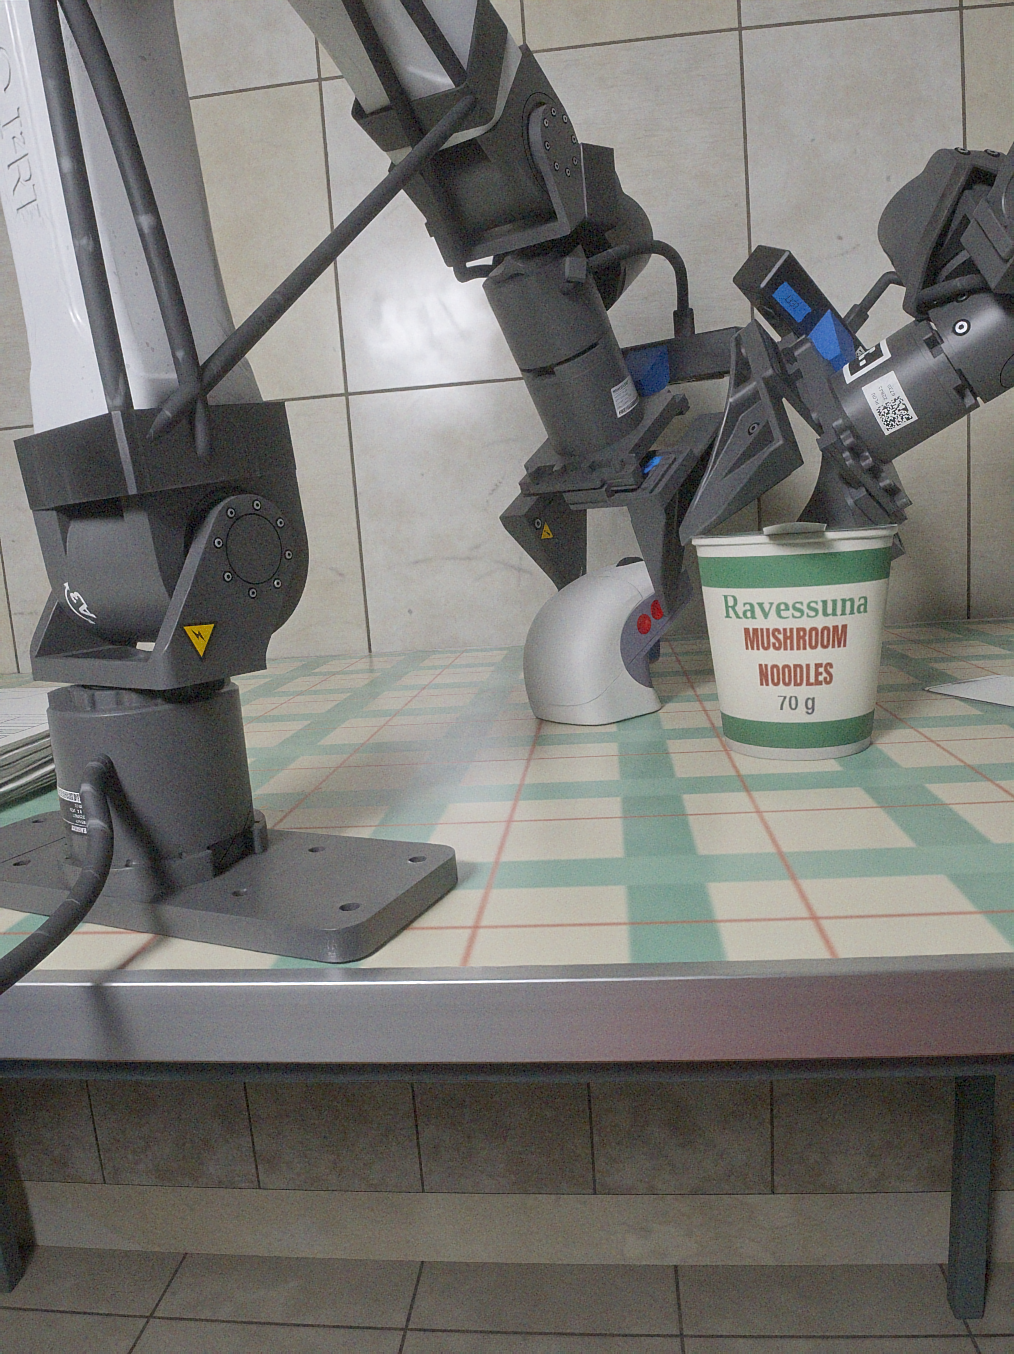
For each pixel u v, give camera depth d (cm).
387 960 25.7
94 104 26.5
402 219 89.0
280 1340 98.6
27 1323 102.2
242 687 77.9
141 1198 111.7
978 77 81.7
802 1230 103.4
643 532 51.7
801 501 89.6
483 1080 28.7
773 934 25.6
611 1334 96.8
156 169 28.2
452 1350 96.2
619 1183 103.8
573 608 53.9
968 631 80.8
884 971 23.0
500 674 75.1
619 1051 24.0
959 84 82.0
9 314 94.4
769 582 41.2
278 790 44.3
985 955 23.3
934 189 46.8
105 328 25.3
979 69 81.6
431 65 38.8
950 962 23.1
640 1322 98.1
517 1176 105.0
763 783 39.9
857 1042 23.3
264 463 30.8
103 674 29.2
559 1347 95.6
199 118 89.2
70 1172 111.2
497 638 94.8
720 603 43.5
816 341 53.3
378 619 95.8
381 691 70.9
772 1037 23.6
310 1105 106.1
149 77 27.9
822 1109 99.9
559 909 28.3
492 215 45.9
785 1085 99.8
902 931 25.1
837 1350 92.5
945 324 44.9
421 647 95.8
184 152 29.0
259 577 30.1
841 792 37.8
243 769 31.7
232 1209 110.6
